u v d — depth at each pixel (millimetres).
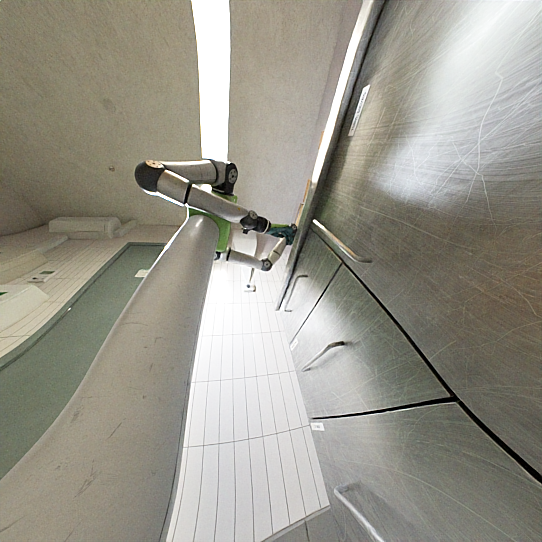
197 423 574
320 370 366
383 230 211
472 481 107
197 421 580
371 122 212
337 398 293
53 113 1084
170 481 115
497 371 95
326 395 332
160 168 356
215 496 411
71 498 83
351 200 275
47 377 563
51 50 928
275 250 943
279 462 506
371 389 215
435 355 137
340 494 209
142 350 169
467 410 110
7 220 1345
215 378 734
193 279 308
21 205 1429
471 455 106
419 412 143
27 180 1338
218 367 779
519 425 90
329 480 277
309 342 431
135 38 922
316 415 365
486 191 101
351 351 268
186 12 888
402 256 183
